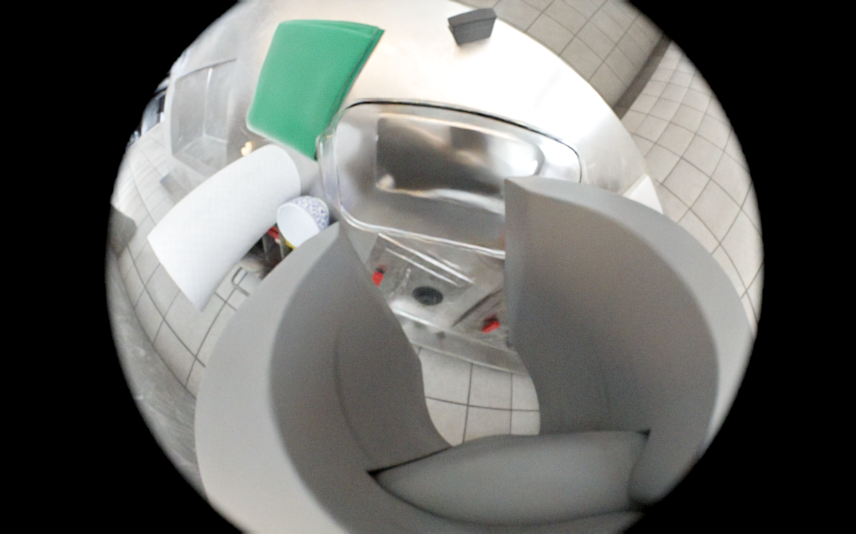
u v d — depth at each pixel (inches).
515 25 15.83
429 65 5.33
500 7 12.98
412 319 17.92
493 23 2.77
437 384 16.43
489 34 3.68
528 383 20.74
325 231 2.12
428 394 15.47
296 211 10.61
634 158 5.61
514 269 2.62
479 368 19.36
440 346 17.49
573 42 14.42
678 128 7.45
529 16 13.04
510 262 2.86
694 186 7.24
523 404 18.52
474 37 3.86
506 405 17.67
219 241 5.22
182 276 3.34
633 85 14.16
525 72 4.85
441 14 3.40
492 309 14.85
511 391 19.13
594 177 7.15
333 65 4.96
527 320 2.44
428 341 17.28
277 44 3.26
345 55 4.64
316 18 2.85
